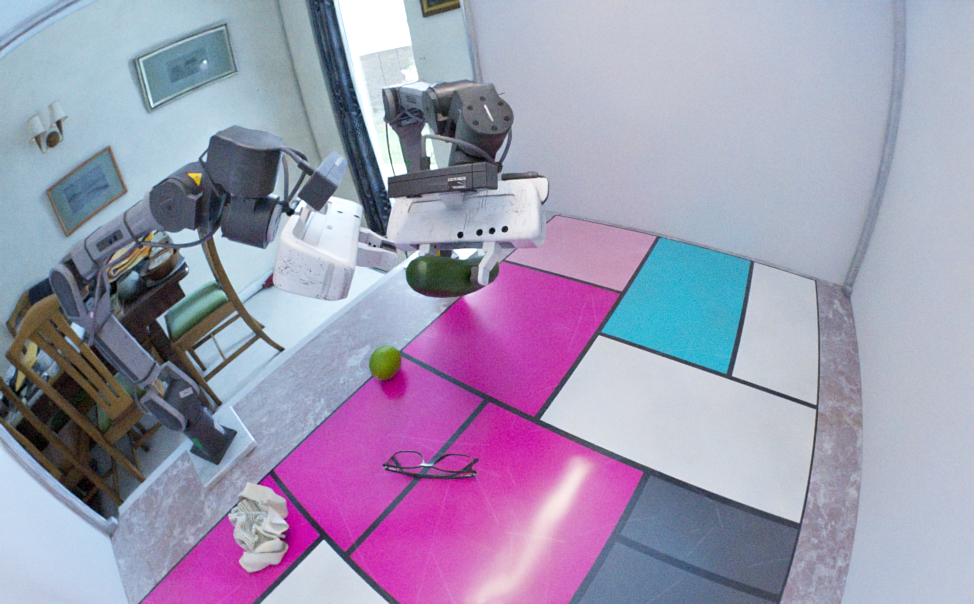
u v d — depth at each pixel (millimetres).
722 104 643
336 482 514
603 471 480
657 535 395
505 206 418
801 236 688
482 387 630
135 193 1529
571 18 708
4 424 487
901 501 227
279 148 302
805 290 682
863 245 575
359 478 517
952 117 195
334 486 508
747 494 403
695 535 381
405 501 483
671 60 650
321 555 420
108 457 1348
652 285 773
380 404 628
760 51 519
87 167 1183
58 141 956
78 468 810
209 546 417
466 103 381
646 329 677
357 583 389
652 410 542
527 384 621
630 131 816
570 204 1052
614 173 912
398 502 482
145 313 1109
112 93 1160
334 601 368
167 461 554
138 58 1187
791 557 316
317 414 625
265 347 1949
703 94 656
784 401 496
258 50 1856
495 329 737
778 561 319
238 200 307
